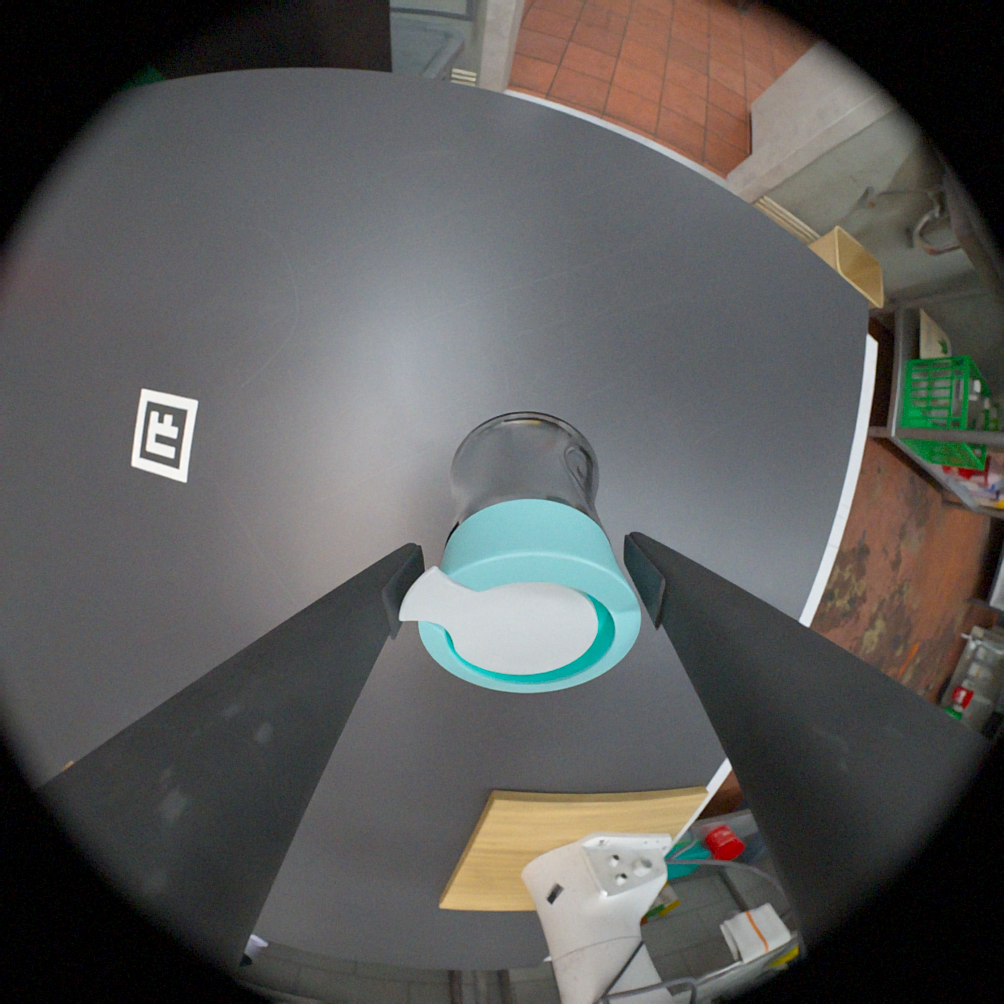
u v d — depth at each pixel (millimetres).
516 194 274
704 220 295
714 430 325
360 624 66
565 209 280
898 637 1502
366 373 283
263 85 217
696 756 390
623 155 276
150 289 242
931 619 1570
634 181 282
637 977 183
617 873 325
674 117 947
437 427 296
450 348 288
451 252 276
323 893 368
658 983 168
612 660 92
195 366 262
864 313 333
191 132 215
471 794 355
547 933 272
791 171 733
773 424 333
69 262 214
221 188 236
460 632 88
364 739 329
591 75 890
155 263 238
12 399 222
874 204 617
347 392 284
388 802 346
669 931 976
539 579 76
